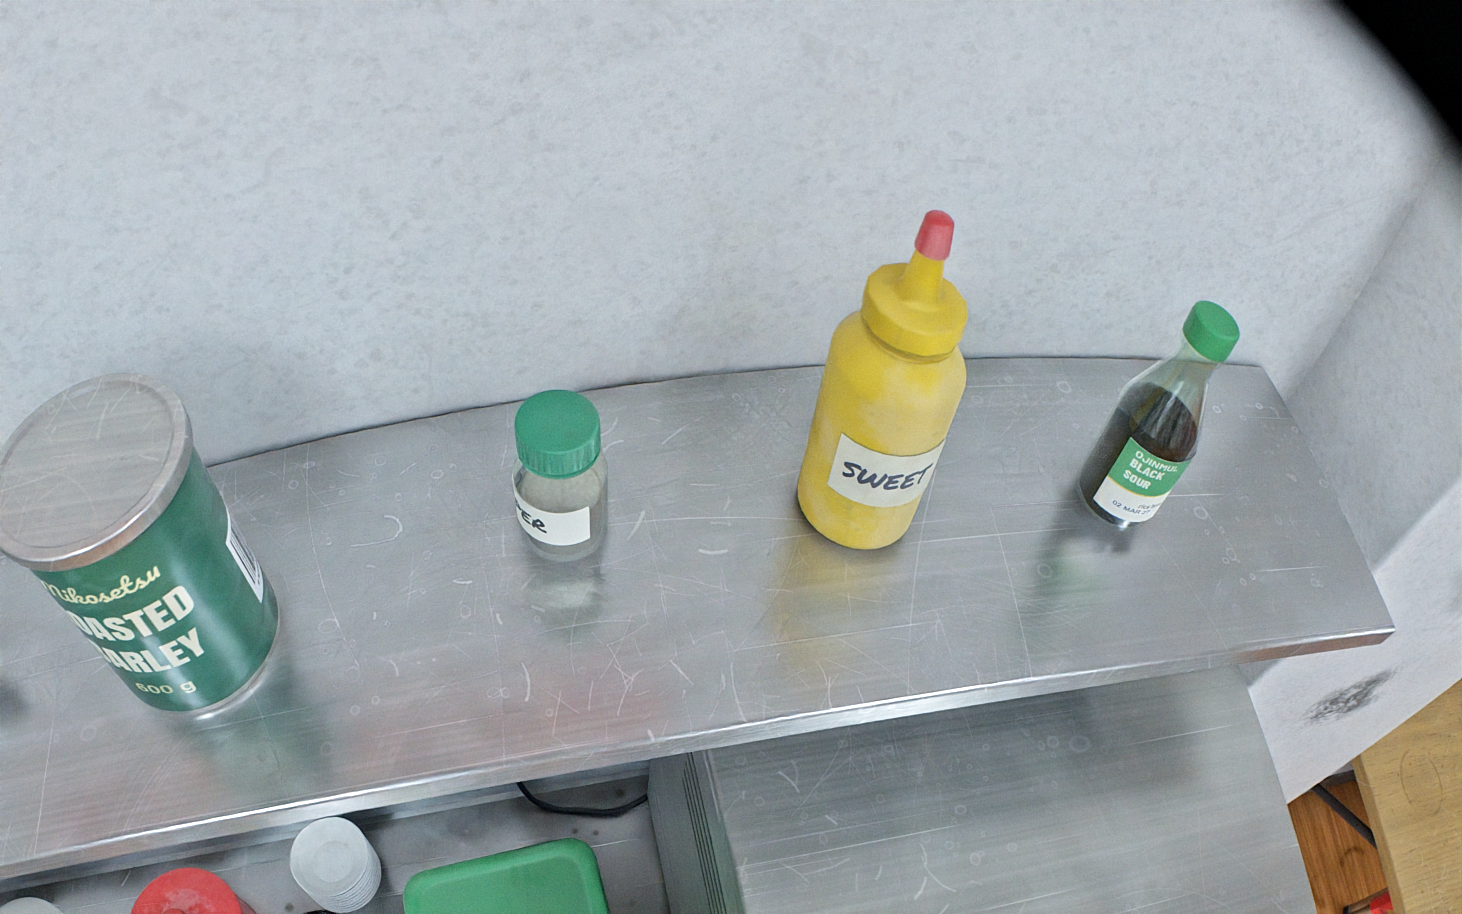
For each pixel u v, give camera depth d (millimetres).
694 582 499
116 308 422
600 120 371
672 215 430
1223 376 531
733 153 395
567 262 453
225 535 424
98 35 279
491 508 519
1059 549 495
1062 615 483
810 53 339
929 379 380
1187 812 598
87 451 369
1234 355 533
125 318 430
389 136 365
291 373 495
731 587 497
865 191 419
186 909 937
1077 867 594
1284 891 576
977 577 492
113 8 269
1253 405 524
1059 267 467
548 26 320
